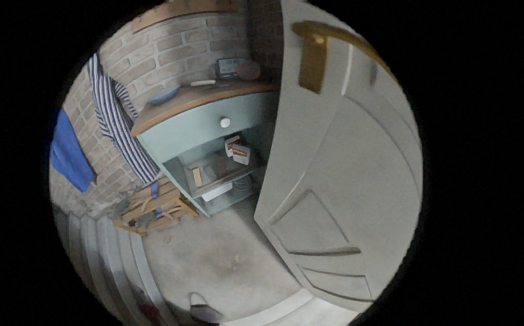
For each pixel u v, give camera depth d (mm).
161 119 248
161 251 789
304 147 200
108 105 176
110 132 240
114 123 233
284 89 163
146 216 830
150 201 624
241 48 331
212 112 307
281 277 645
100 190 453
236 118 361
